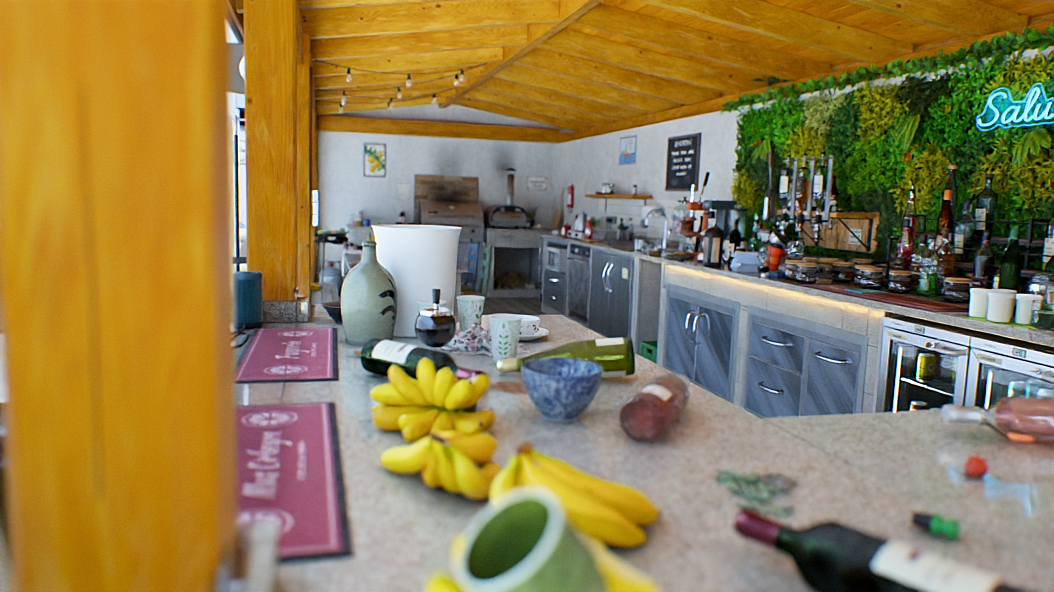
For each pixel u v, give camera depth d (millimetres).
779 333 3959
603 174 8804
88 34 512
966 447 1268
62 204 521
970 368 2784
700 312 4788
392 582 767
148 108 527
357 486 1015
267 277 2253
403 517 922
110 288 535
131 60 520
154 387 551
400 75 7134
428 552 834
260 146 2202
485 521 549
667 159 7110
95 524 553
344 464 1095
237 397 1427
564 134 10454
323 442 1174
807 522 946
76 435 542
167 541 567
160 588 570
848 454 1212
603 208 8778
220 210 595
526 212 10103
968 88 3788
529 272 10681
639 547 863
